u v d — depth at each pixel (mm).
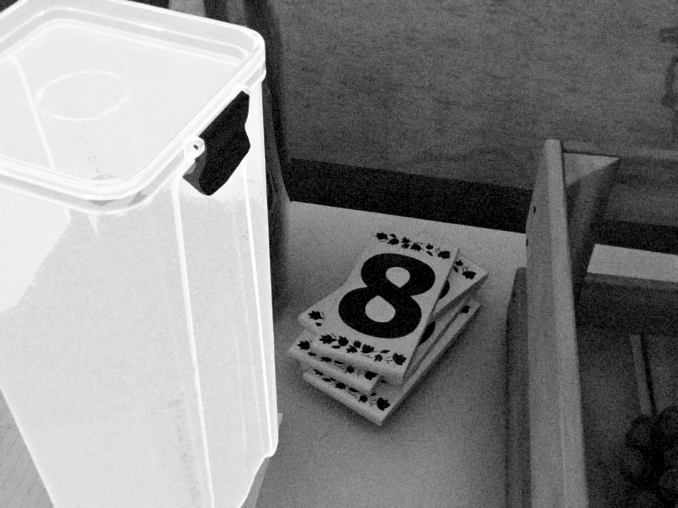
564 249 374
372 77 1242
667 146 1221
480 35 1162
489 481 445
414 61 1210
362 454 457
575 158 427
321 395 485
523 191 1329
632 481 403
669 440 406
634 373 491
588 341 508
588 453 450
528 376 437
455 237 587
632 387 483
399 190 1378
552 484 306
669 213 448
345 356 456
